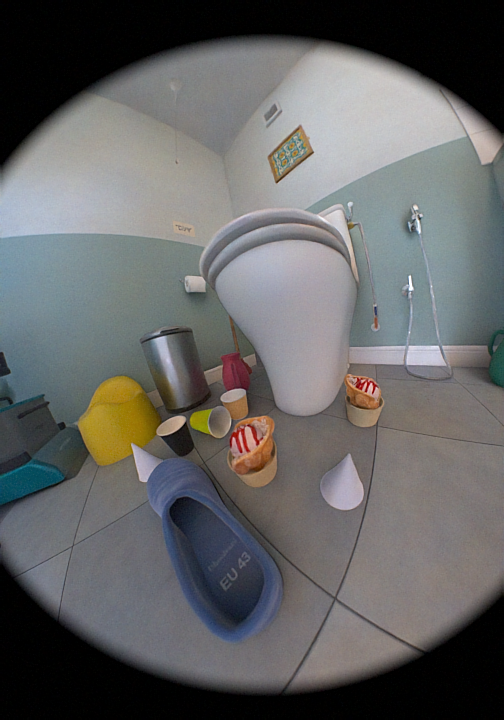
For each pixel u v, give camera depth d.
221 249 0.186
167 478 0.155
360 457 0.192
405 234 0.317
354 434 0.247
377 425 0.248
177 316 0.665
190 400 0.511
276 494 0.169
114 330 0.441
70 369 0.309
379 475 0.149
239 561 0.080
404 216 0.286
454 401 0.201
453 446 0.123
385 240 0.380
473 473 0.073
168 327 0.445
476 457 0.085
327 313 0.242
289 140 0.339
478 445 0.095
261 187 0.608
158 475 0.163
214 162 0.604
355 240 0.461
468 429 0.128
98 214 0.267
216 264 0.204
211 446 0.299
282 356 0.294
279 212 0.128
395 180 0.230
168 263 0.584
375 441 0.212
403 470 0.138
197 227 0.661
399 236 0.336
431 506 0.077
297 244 0.162
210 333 0.828
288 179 0.489
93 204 0.233
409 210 0.249
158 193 0.429
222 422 0.376
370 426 0.251
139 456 0.204
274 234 0.151
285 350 0.280
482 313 0.216
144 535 0.099
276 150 0.409
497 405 0.118
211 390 0.709
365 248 0.395
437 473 0.106
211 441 0.317
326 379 0.329
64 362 0.290
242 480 0.193
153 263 0.526
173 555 0.062
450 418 0.171
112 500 0.138
